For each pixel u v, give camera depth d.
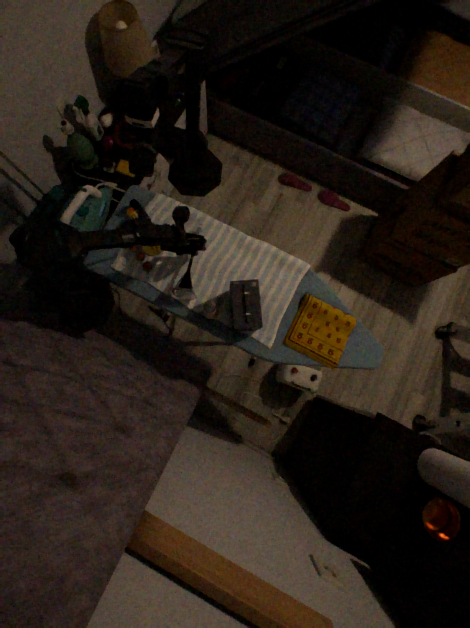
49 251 0.602
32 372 0.657
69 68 1.312
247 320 0.870
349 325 0.993
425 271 1.730
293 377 1.599
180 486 0.817
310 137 1.904
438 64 1.976
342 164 1.805
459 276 1.965
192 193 1.084
